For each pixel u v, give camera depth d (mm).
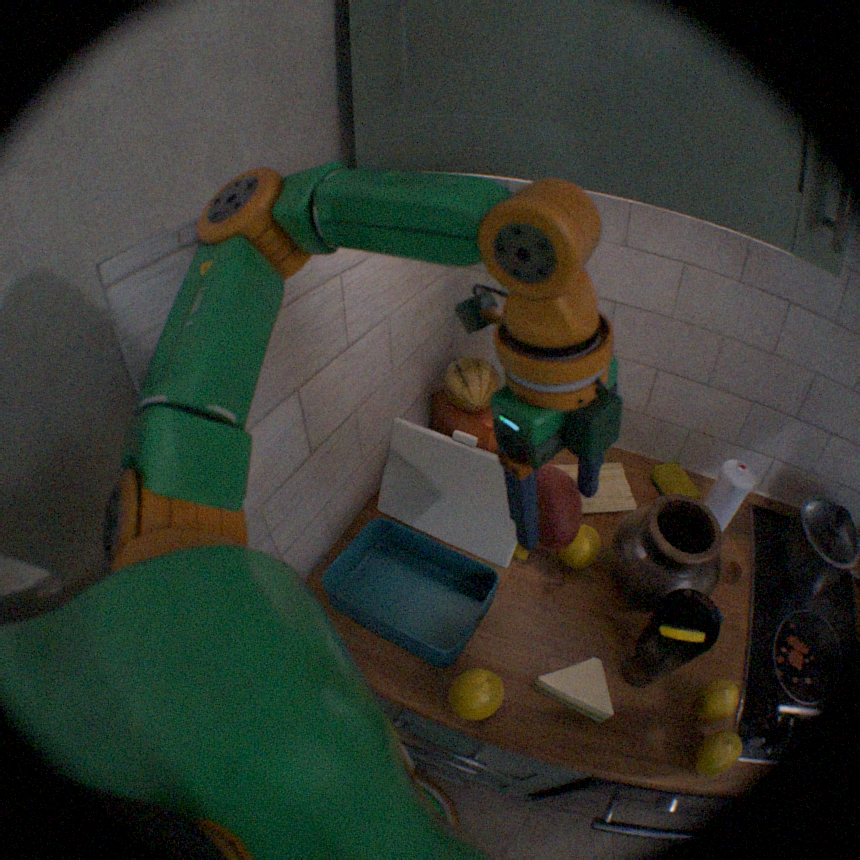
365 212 231
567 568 625
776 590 522
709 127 243
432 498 590
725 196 267
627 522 563
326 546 657
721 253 525
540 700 469
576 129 302
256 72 286
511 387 256
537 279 197
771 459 650
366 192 223
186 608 131
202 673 113
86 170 203
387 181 225
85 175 205
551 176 341
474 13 269
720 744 320
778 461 643
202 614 131
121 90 193
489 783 862
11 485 218
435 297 747
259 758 95
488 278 764
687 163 270
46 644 114
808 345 507
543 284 198
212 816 80
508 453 278
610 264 639
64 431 256
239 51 258
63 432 255
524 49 277
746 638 477
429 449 576
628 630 532
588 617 557
